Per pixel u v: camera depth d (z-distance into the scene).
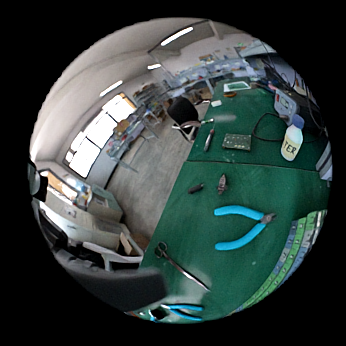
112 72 1.382
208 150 0.264
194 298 0.053
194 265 0.115
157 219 1.173
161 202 1.299
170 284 0.097
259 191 0.129
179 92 2.351
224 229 0.133
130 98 3.836
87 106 1.894
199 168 0.236
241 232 0.113
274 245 0.059
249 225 0.111
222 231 0.133
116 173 3.463
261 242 0.080
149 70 3.775
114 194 2.511
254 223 0.107
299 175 0.074
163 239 0.181
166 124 2.923
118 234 1.014
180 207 0.207
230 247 0.101
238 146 0.201
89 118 2.371
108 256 0.176
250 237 0.092
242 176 0.164
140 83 3.967
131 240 0.833
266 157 0.153
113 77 1.764
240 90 0.361
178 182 0.251
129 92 3.654
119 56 0.727
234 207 0.136
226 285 0.057
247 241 0.091
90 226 0.696
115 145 1.953
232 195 0.158
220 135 0.267
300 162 0.082
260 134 0.184
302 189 0.060
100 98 2.437
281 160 0.124
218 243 0.118
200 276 0.094
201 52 2.124
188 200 0.206
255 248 0.080
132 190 1.932
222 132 0.269
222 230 0.134
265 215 0.098
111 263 0.172
